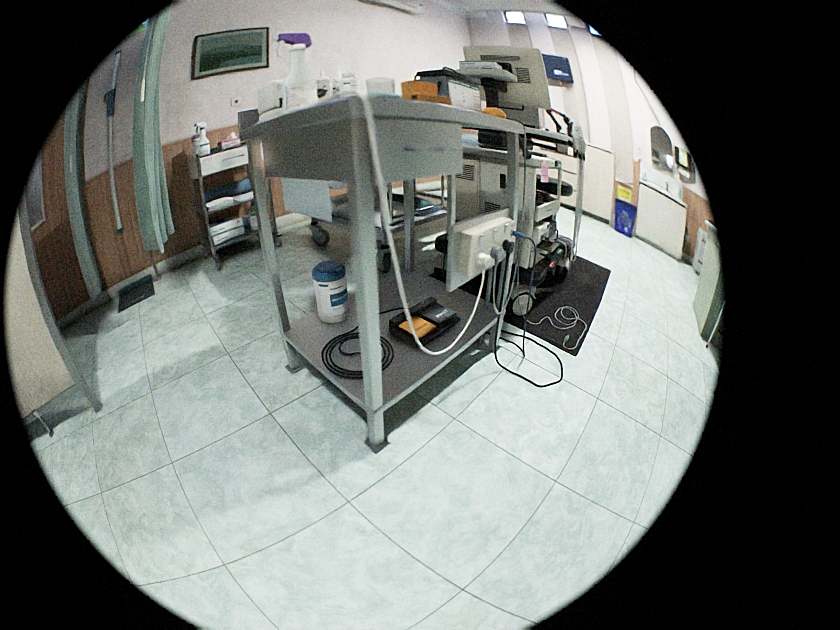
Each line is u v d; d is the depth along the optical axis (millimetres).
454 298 1132
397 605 389
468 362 1085
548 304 1348
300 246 2178
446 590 410
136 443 765
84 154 1133
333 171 541
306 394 1009
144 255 1889
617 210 2357
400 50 2503
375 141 434
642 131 1766
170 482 664
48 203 1014
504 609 305
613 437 657
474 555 487
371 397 703
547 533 475
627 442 612
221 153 1642
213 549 498
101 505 475
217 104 1769
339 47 2110
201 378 1079
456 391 973
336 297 1000
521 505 581
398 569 487
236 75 1722
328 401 980
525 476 657
